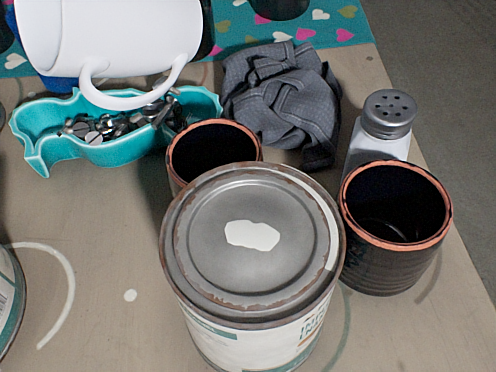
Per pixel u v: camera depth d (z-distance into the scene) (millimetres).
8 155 461
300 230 265
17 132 424
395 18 1748
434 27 1706
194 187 286
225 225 267
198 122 359
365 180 348
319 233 259
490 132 1413
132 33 293
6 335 346
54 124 466
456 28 1697
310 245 259
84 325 360
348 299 364
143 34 298
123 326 358
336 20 567
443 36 1676
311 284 242
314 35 553
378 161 330
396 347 343
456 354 340
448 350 341
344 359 339
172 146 346
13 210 424
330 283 243
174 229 264
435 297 364
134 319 361
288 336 258
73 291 376
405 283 333
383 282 328
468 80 1544
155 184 435
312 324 269
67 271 386
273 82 432
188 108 468
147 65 319
